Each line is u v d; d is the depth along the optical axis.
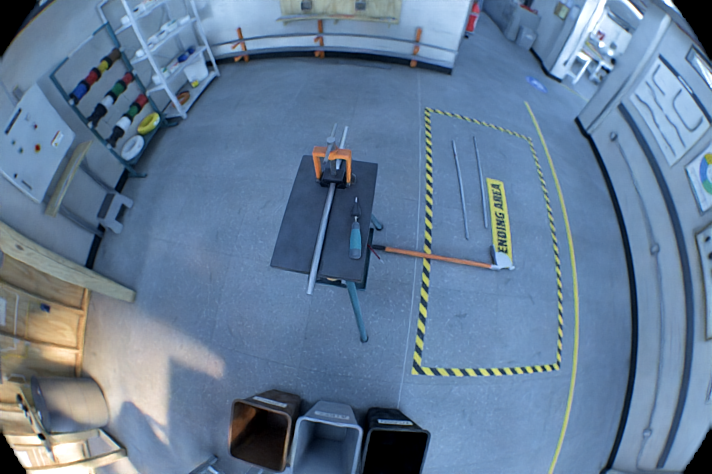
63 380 0.705
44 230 0.838
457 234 1.653
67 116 0.816
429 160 1.877
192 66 1.974
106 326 1.293
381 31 2.050
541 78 2.754
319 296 1.485
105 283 1.095
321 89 2.193
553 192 1.843
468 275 1.549
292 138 1.932
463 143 1.972
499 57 2.831
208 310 1.421
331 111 2.061
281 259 0.671
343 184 0.729
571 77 3.112
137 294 1.419
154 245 1.567
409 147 1.920
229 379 1.272
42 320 0.755
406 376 1.322
